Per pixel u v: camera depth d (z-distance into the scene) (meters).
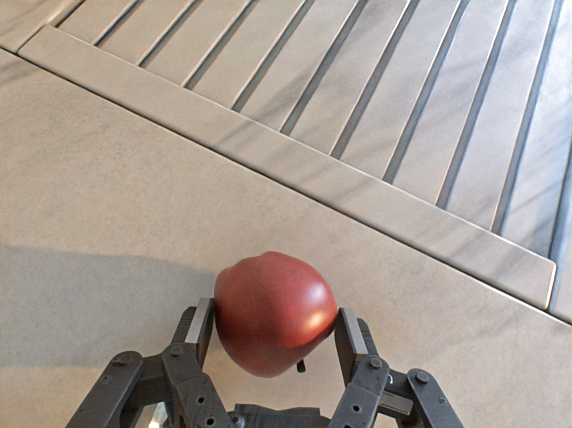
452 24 0.346
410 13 0.347
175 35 0.310
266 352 0.161
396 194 0.263
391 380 0.146
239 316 0.166
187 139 0.268
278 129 0.284
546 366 0.227
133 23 0.311
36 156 0.253
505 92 0.314
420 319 0.232
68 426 0.108
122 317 0.219
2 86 0.271
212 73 0.298
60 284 0.223
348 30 0.333
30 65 0.280
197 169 0.258
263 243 0.242
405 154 0.284
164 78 0.293
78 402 0.201
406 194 0.264
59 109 0.268
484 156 0.289
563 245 0.259
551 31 0.353
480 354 0.227
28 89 0.272
